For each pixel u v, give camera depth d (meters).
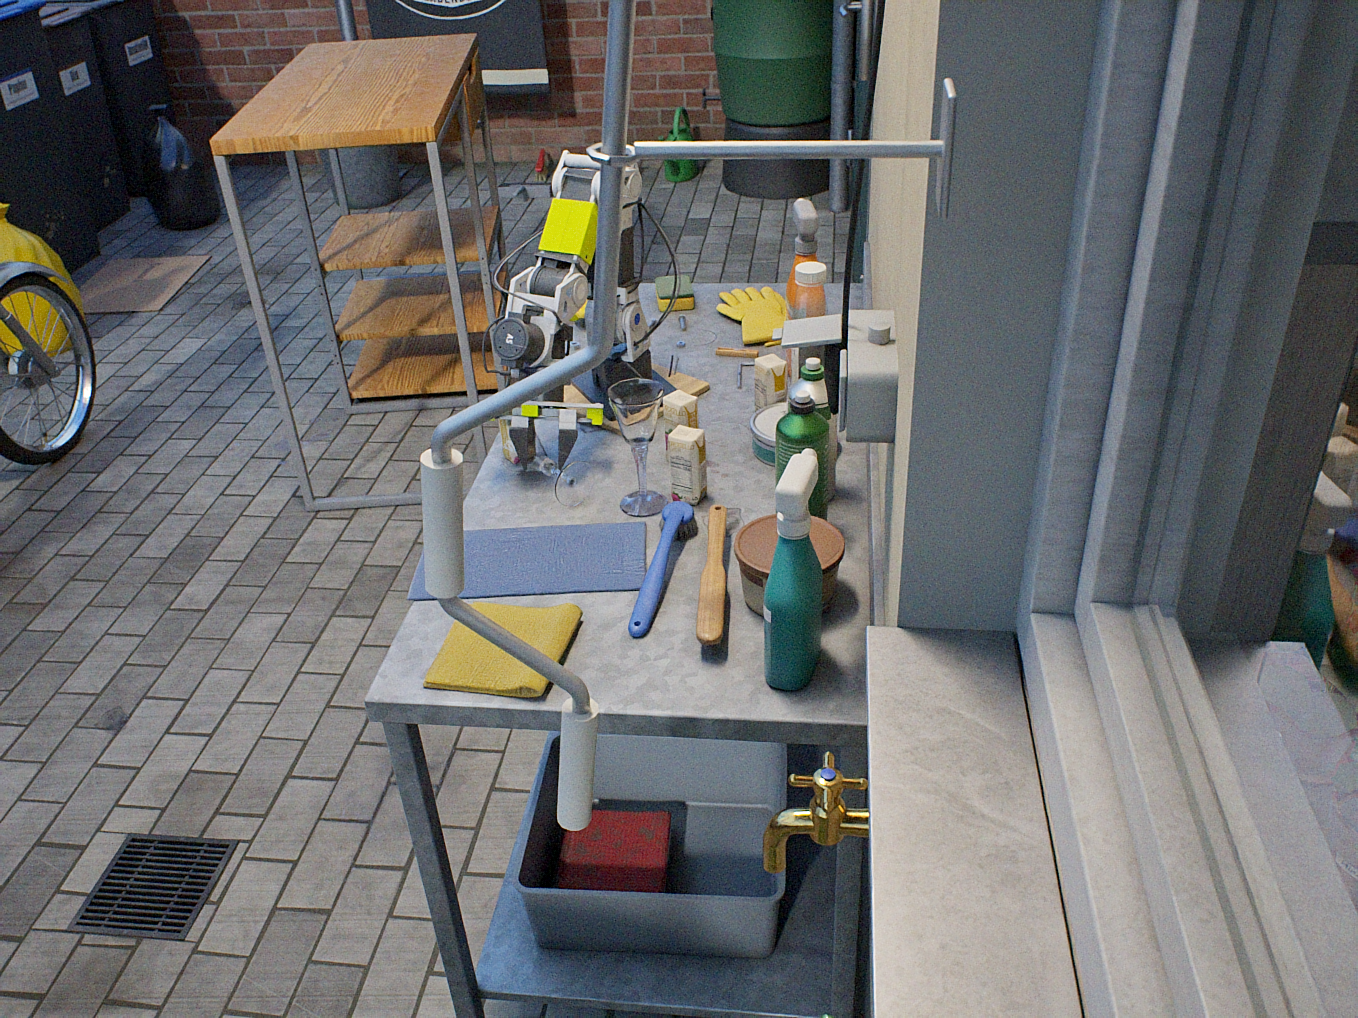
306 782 2.301
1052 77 0.758
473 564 1.491
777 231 4.772
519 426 1.612
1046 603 0.920
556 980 1.624
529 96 5.593
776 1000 1.581
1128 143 0.723
